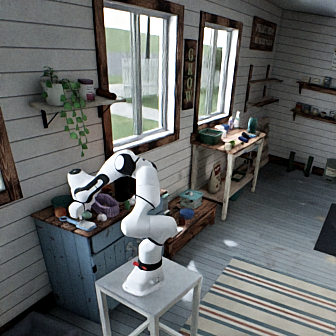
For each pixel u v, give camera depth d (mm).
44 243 2064
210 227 3715
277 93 5456
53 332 2079
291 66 5181
